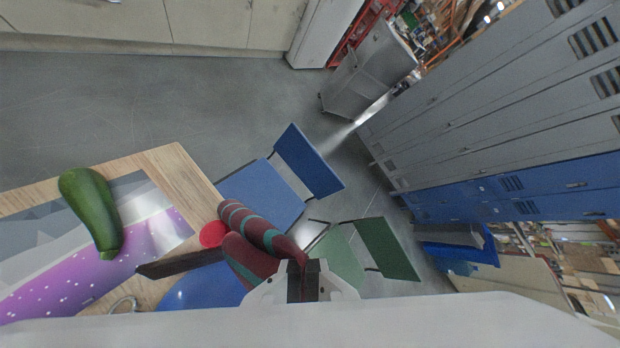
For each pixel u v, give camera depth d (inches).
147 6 33.94
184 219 14.61
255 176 30.96
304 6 58.35
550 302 65.20
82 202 10.63
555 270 146.57
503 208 58.62
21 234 9.89
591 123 38.46
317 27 63.58
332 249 35.08
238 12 46.12
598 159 40.46
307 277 3.28
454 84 49.84
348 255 37.03
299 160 28.11
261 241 5.69
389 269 32.56
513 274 74.53
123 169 13.53
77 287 10.32
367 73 60.20
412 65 60.66
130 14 33.39
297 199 34.57
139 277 11.94
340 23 70.59
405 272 30.41
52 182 11.25
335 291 2.67
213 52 53.99
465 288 89.45
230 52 57.98
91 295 10.51
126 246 12.10
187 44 46.98
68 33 30.49
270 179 32.59
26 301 9.24
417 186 75.67
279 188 33.02
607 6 30.85
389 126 69.31
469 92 48.69
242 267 5.54
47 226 10.50
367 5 73.40
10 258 9.43
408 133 65.89
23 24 26.82
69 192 10.40
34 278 9.62
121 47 38.57
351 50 61.62
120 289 11.26
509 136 48.19
